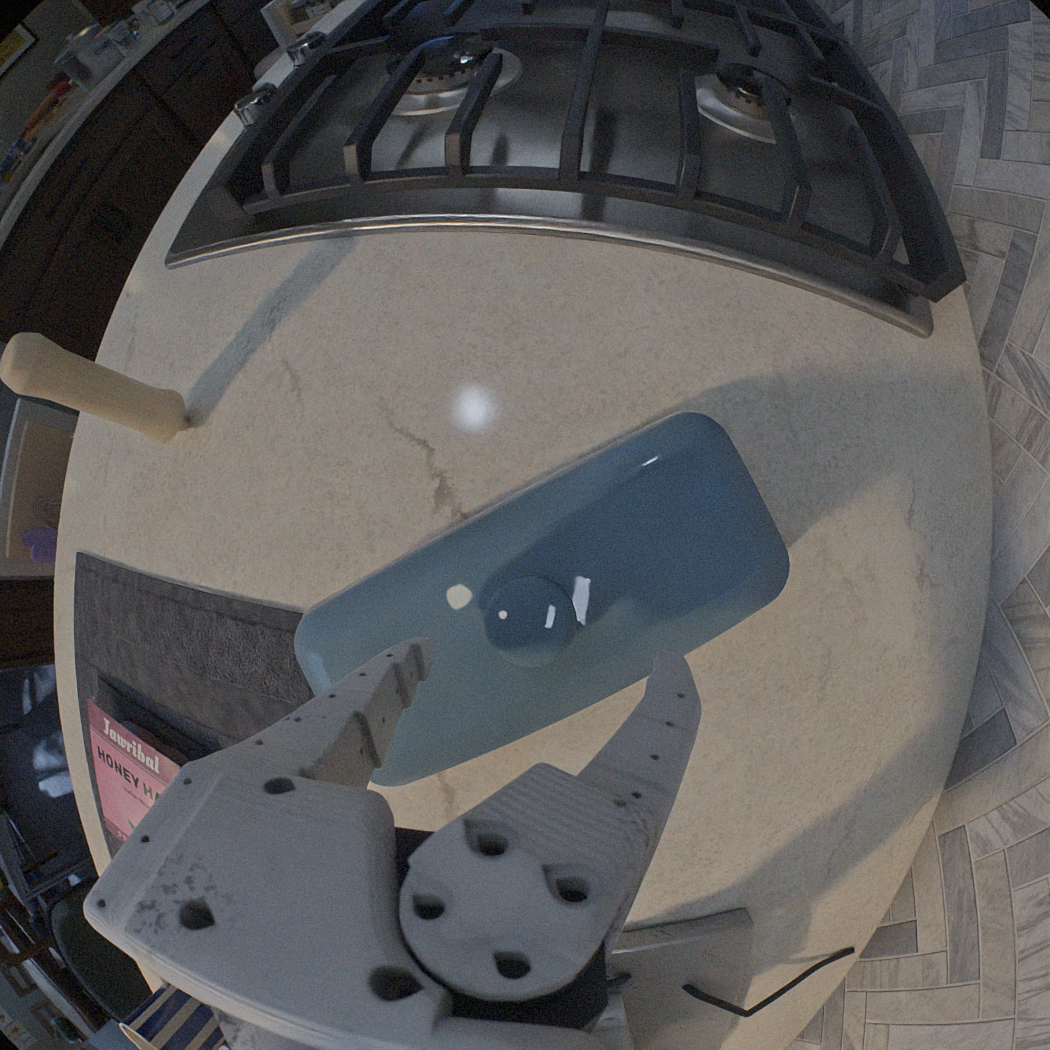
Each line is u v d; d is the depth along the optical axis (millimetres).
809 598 178
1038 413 130
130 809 164
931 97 130
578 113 143
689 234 182
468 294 194
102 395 129
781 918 166
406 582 136
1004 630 151
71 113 346
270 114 156
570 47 198
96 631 193
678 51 155
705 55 152
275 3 361
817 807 170
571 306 191
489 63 149
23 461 318
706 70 191
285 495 193
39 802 1170
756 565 129
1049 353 115
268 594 191
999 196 115
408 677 101
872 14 129
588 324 190
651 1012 150
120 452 203
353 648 134
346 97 204
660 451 134
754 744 175
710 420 136
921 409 179
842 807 169
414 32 209
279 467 194
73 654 199
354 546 190
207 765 51
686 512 131
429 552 138
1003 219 120
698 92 186
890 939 139
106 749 167
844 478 180
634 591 131
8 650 566
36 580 697
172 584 191
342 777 68
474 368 191
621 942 162
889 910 156
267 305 201
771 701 176
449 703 132
